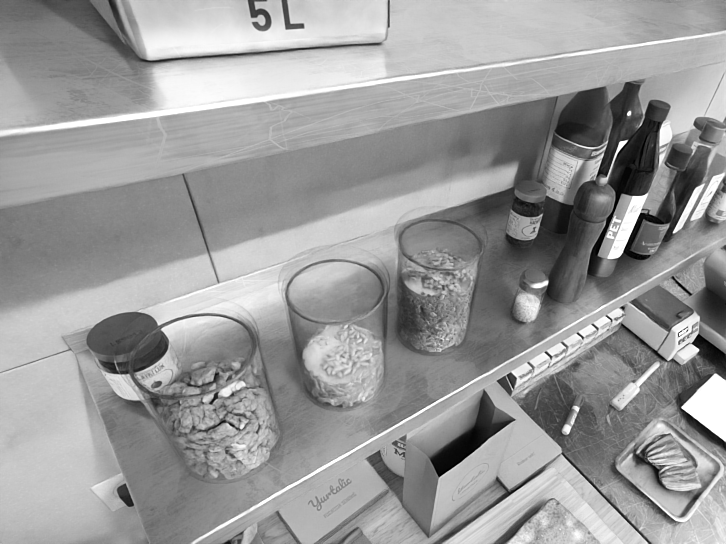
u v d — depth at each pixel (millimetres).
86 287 536
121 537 831
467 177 817
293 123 259
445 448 1021
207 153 241
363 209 717
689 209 857
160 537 448
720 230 964
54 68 229
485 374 632
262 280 674
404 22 354
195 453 449
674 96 1079
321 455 524
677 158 724
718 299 1581
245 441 461
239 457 469
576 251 684
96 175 217
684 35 442
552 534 975
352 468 1060
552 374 1364
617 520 1096
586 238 663
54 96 212
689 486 1156
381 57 299
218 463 465
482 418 1007
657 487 1166
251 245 634
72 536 758
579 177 779
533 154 890
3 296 492
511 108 780
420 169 739
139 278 567
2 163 195
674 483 1158
